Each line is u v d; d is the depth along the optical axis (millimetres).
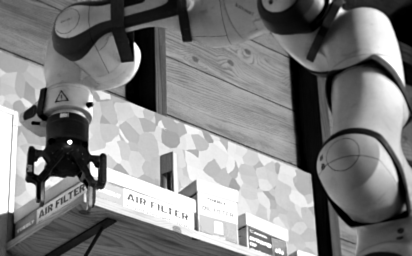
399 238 1650
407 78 3943
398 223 1669
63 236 2475
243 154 3158
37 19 3011
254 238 2657
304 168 3447
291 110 3533
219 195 2622
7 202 2588
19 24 2965
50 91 2081
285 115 3501
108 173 2412
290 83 3575
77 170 2041
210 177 3042
